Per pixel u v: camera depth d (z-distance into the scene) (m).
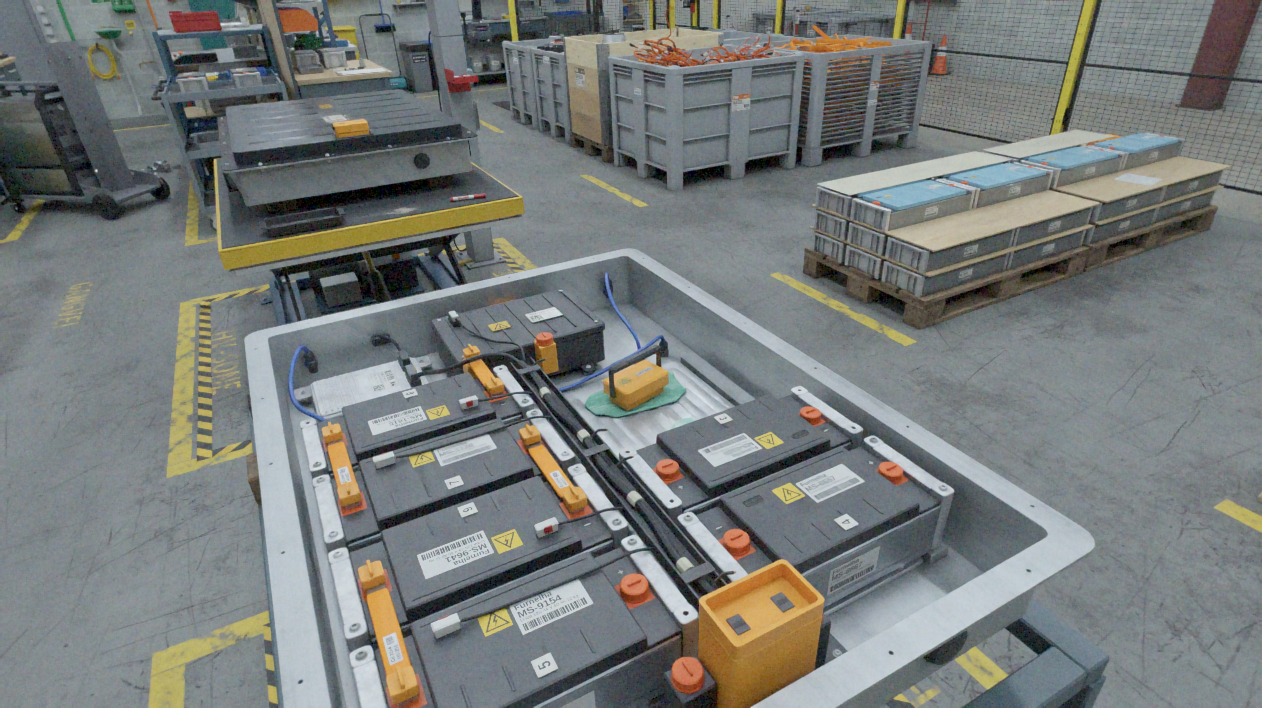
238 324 3.419
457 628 0.758
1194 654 1.663
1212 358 2.846
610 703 0.763
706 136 5.115
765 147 5.447
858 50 5.367
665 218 4.628
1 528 2.185
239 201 2.727
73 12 8.108
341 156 2.502
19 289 3.904
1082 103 7.590
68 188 5.051
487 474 0.995
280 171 2.459
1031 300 3.370
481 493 0.983
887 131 6.016
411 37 9.914
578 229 4.490
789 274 3.741
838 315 3.295
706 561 0.843
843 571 0.888
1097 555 1.944
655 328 1.652
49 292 3.852
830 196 3.443
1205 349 2.910
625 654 0.741
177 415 2.720
